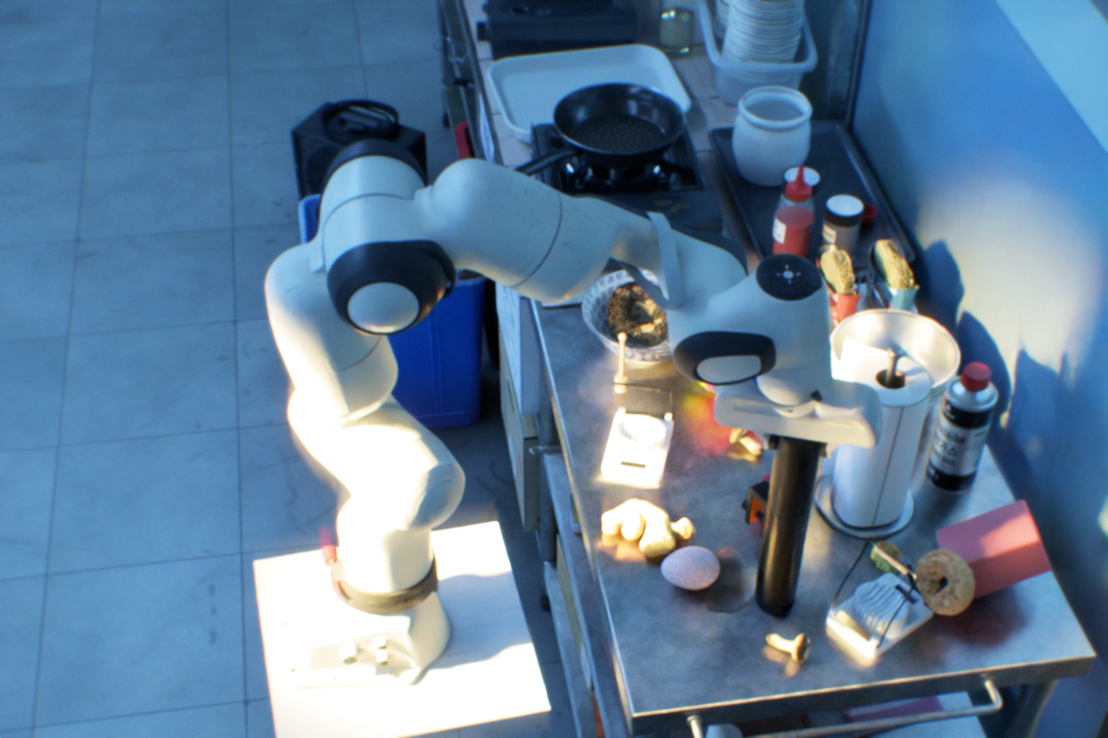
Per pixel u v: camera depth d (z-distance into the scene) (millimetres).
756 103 2823
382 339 1657
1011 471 3171
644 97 2753
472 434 3601
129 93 4602
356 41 4850
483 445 3576
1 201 4200
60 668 3090
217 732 2991
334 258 1501
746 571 2176
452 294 3316
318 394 1660
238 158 4376
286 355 1634
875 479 2159
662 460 2309
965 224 2884
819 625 2110
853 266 2644
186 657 3118
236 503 3424
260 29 4887
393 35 4883
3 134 4430
